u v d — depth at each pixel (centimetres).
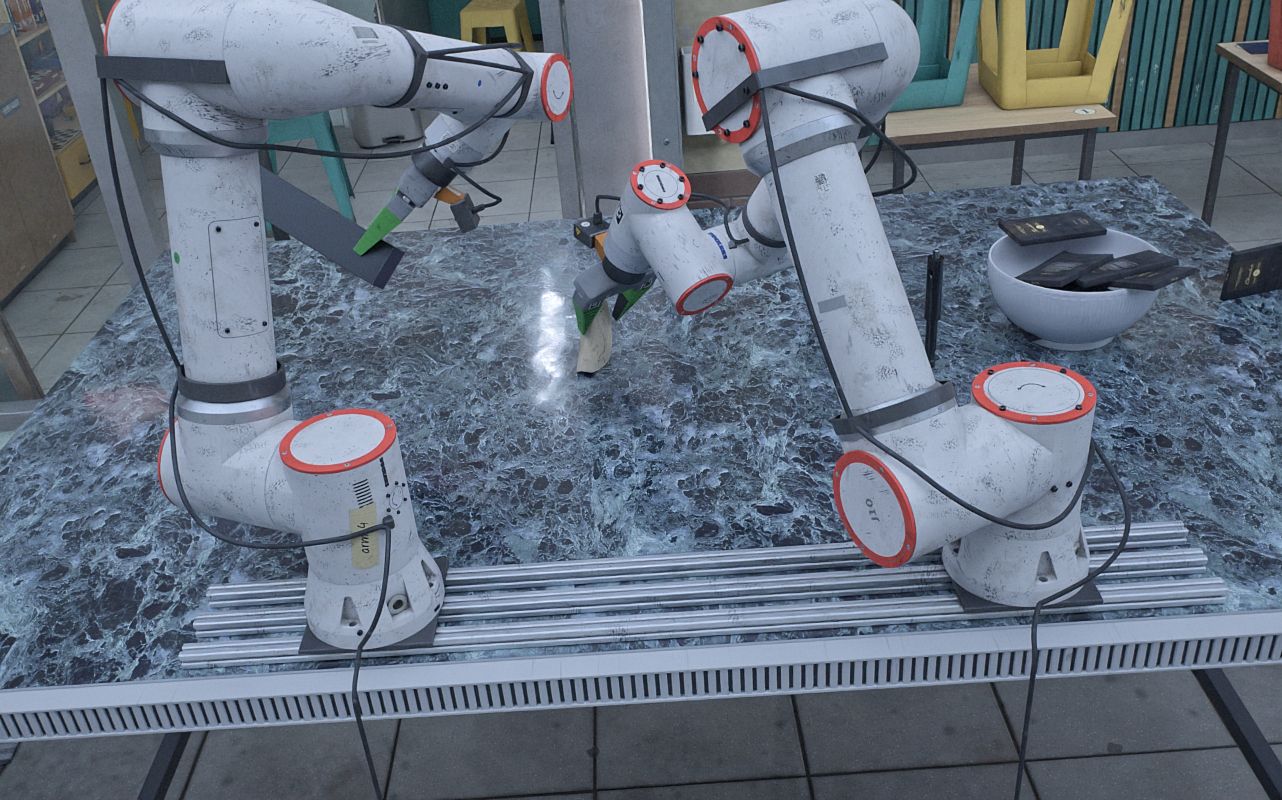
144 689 124.8
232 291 116.9
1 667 129.1
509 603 128.6
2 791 234.0
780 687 123.1
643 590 129.3
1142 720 227.2
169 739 212.7
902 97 324.0
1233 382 159.7
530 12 714.2
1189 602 122.7
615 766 227.4
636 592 128.6
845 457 112.9
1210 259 192.3
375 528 118.0
